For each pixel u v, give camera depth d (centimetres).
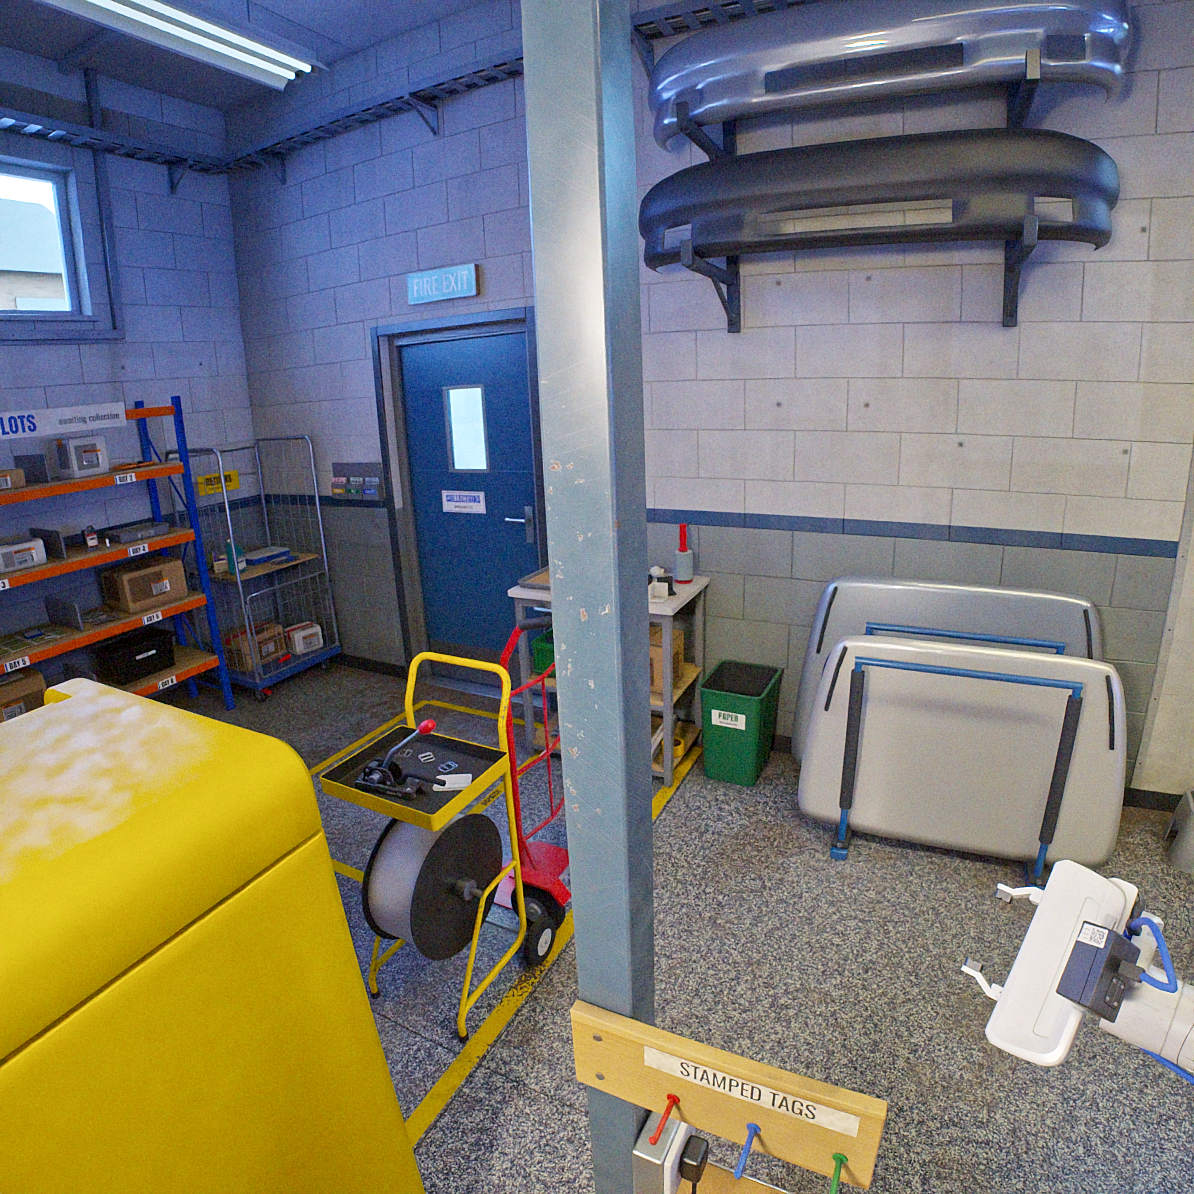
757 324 285.2
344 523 424.6
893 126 240.6
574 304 46.1
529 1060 174.6
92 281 334.6
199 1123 73.3
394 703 400.6
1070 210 222.2
